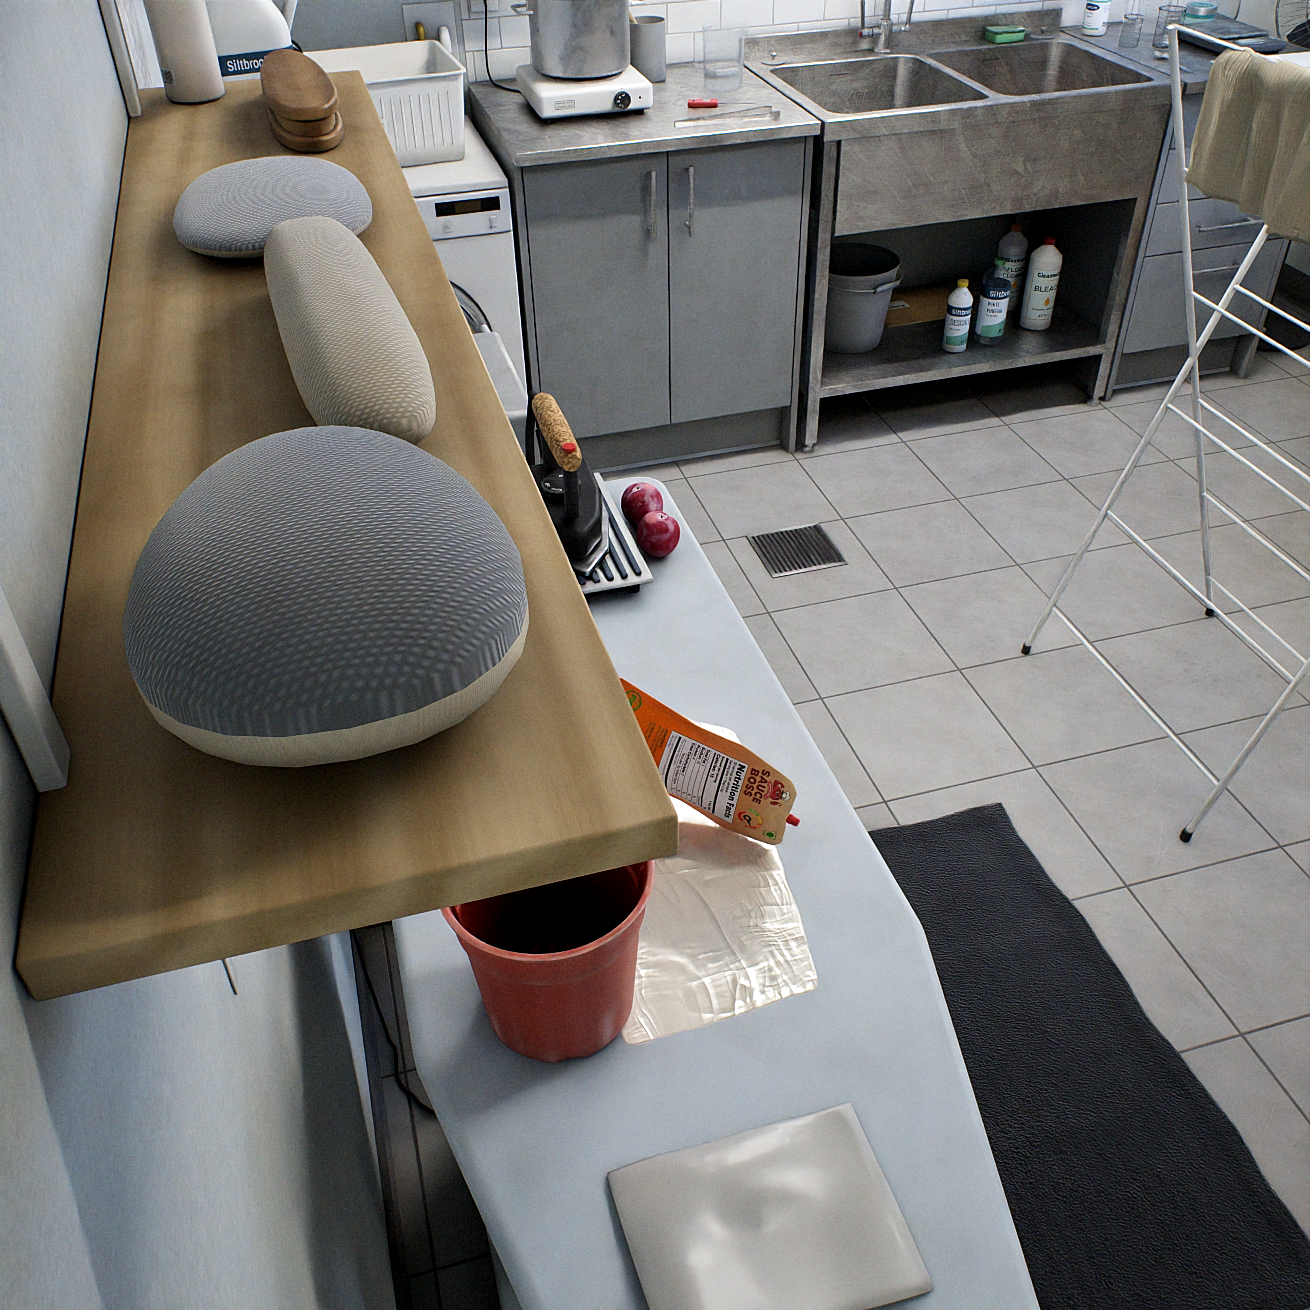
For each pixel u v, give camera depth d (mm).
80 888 454
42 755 484
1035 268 3597
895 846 2361
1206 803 2320
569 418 3289
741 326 3270
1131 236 3423
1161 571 3065
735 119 2964
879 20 3429
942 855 2342
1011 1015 2064
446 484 529
